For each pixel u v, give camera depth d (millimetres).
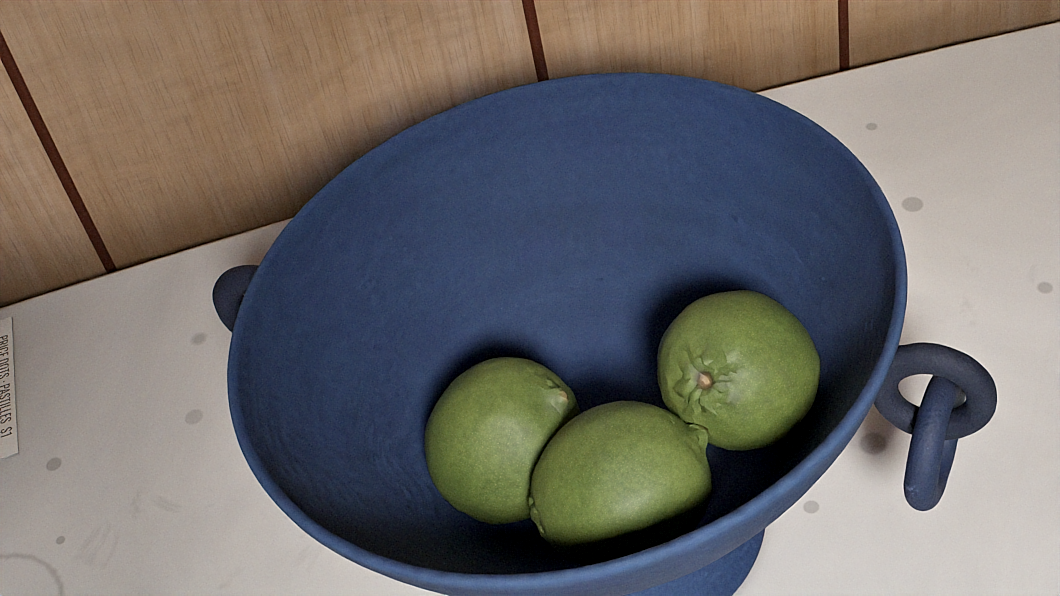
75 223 810
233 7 748
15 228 796
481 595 523
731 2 862
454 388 607
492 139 664
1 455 742
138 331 791
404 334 660
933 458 595
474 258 678
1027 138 865
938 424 594
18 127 749
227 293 622
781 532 712
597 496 563
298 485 563
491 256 681
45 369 777
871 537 710
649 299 695
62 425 754
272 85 793
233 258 820
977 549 706
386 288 654
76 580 699
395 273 657
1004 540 709
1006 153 858
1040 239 819
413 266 662
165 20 738
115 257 838
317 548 709
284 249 609
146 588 697
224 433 750
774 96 887
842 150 629
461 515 638
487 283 682
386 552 561
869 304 613
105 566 704
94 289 810
